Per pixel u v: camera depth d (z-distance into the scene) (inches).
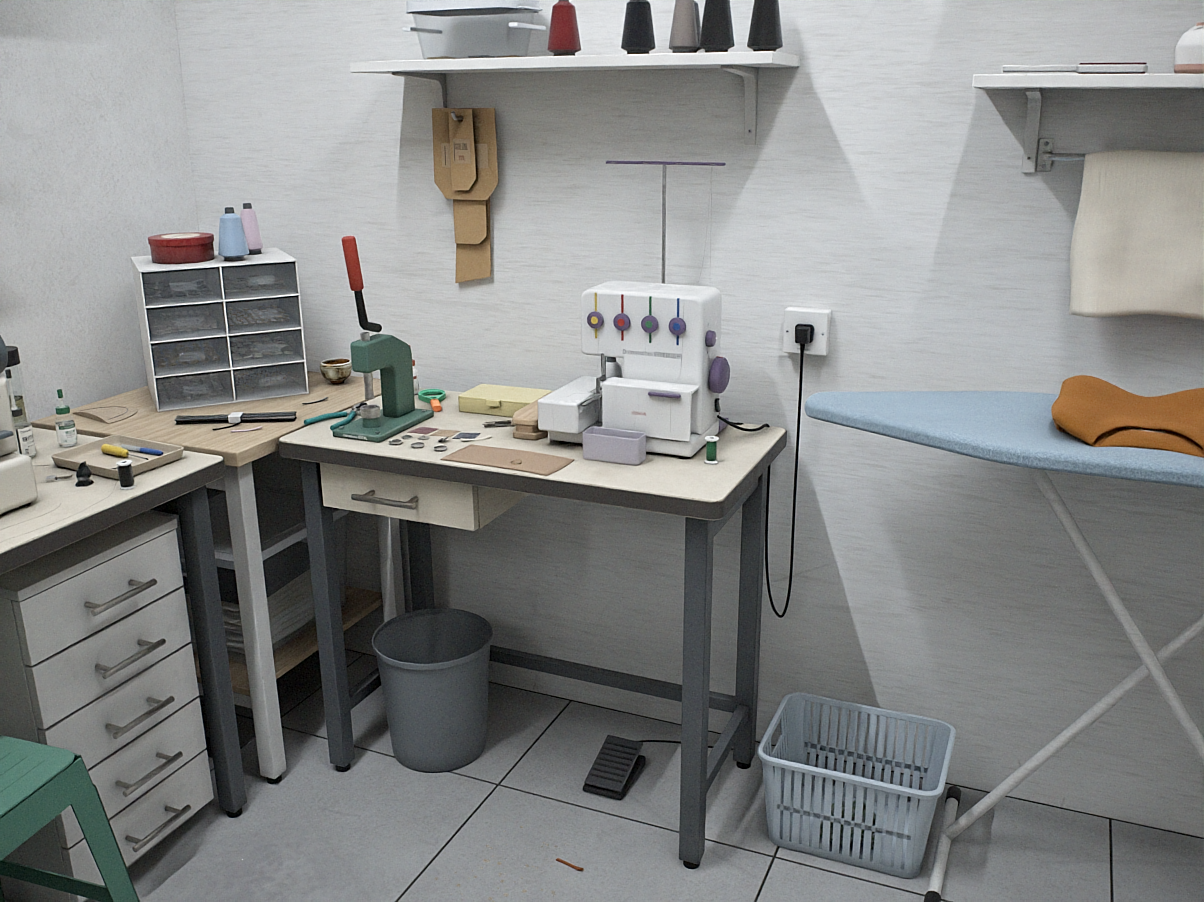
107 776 74.03
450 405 90.99
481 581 102.87
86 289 93.16
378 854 81.47
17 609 66.20
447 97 89.94
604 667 100.04
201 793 83.04
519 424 81.42
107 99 92.76
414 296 96.79
